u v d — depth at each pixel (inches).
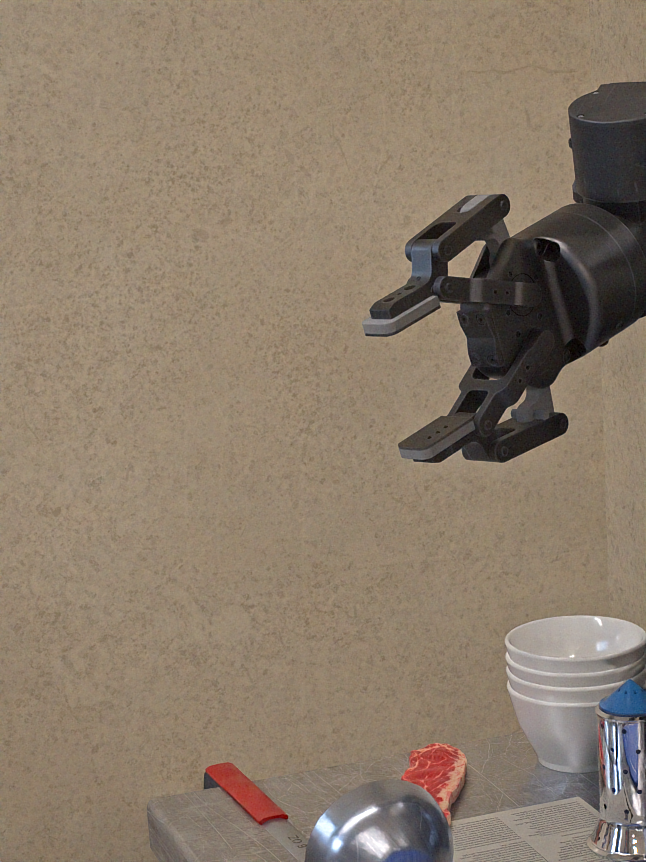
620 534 96.15
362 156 90.54
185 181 88.32
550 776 60.31
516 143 92.63
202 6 87.21
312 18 88.76
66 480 89.03
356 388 92.36
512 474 95.45
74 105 86.30
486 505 95.32
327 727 94.84
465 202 45.24
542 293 45.99
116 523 90.05
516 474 95.51
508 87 92.05
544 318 46.07
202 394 90.21
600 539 97.44
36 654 89.99
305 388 91.62
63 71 85.91
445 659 96.07
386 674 95.28
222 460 91.03
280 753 94.35
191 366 89.84
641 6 88.06
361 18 89.42
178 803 60.03
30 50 85.35
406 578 94.74
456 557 95.32
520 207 93.24
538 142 92.95
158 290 88.79
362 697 95.11
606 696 55.15
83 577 90.02
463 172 92.11
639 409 92.82
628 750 54.06
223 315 89.88
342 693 94.77
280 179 89.58
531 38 91.97
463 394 45.68
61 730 90.95
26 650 89.82
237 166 88.90
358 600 94.20
